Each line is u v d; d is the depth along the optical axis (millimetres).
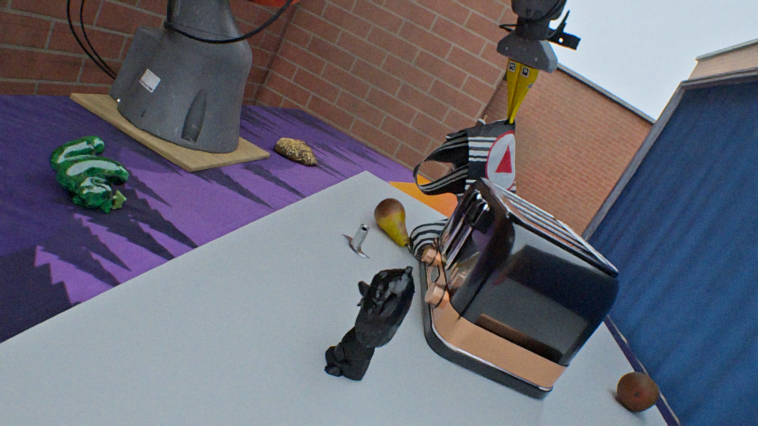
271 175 844
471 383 519
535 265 498
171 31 675
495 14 1566
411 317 600
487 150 853
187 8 652
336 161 1223
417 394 448
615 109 6400
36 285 317
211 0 654
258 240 579
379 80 1720
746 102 1026
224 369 349
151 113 686
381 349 492
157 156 656
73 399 254
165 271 421
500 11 1560
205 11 657
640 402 642
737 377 652
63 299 321
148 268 413
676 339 862
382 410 400
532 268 498
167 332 351
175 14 663
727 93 1142
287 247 604
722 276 822
